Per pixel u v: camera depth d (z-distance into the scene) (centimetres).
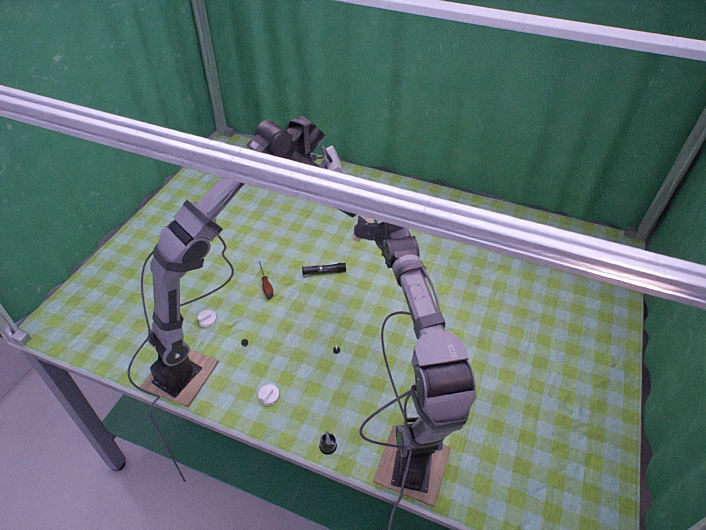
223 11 174.1
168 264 105.5
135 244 164.1
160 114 172.3
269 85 186.9
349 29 160.9
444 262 160.5
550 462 118.7
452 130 171.9
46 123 71.4
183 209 108.3
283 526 185.7
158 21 160.5
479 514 110.9
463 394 82.8
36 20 123.8
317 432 122.8
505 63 151.2
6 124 124.5
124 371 133.3
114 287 152.1
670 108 142.5
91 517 187.2
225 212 174.9
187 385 129.5
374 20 156.9
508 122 162.6
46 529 184.5
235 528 185.1
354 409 126.8
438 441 99.9
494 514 111.0
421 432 94.3
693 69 134.5
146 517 187.3
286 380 132.0
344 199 61.1
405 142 180.2
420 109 170.8
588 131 155.1
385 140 184.9
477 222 56.0
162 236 108.2
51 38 128.6
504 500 112.9
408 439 101.4
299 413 126.0
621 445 121.7
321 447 118.7
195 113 190.5
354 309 147.6
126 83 155.1
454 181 184.1
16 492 192.9
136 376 132.3
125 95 156.1
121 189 165.4
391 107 174.8
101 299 149.0
